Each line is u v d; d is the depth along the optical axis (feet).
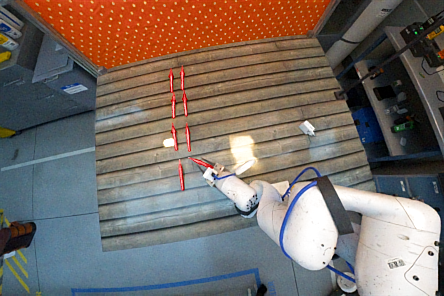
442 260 3.009
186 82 2.739
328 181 0.633
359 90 4.913
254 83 2.724
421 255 0.369
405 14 3.118
